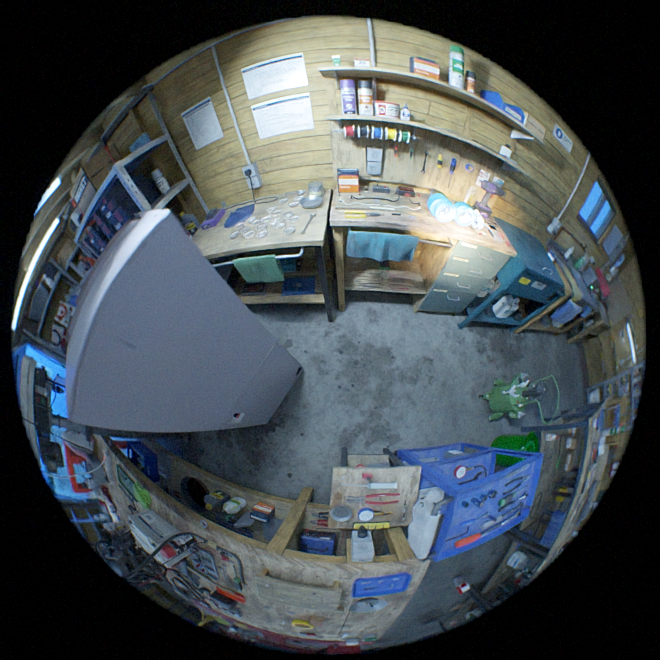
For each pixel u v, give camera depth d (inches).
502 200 25.21
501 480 12.66
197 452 46.41
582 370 34.66
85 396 5.01
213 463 45.03
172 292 12.03
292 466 44.67
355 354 55.93
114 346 7.94
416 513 14.64
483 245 26.29
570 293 20.77
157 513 12.19
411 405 48.59
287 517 24.88
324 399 51.70
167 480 31.48
